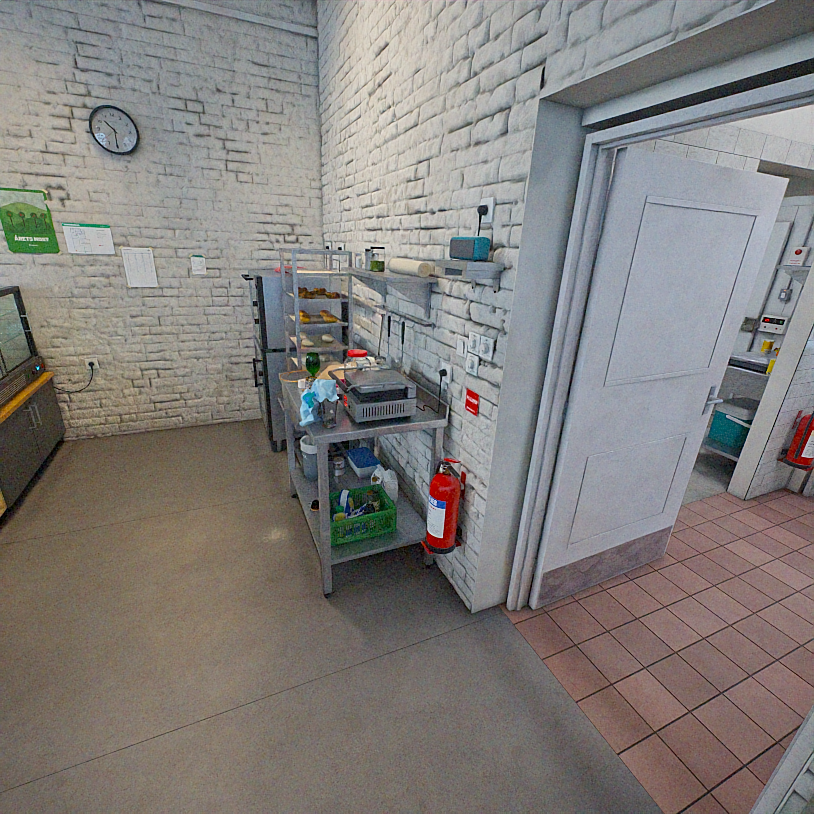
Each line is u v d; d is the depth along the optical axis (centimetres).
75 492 289.2
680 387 196.1
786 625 207.2
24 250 306.6
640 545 232.7
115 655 178.6
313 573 227.2
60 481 301.2
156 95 306.0
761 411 297.0
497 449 174.3
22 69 275.4
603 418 179.4
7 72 273.2
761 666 185.7
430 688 170.6
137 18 288.2
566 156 139.6
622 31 103.0
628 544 226.5
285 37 323.4
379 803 134.8
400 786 139.3
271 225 364.9
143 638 186.6
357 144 278.5
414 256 219.9
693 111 106.7
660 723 161.3
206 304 366.5
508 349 158.2
